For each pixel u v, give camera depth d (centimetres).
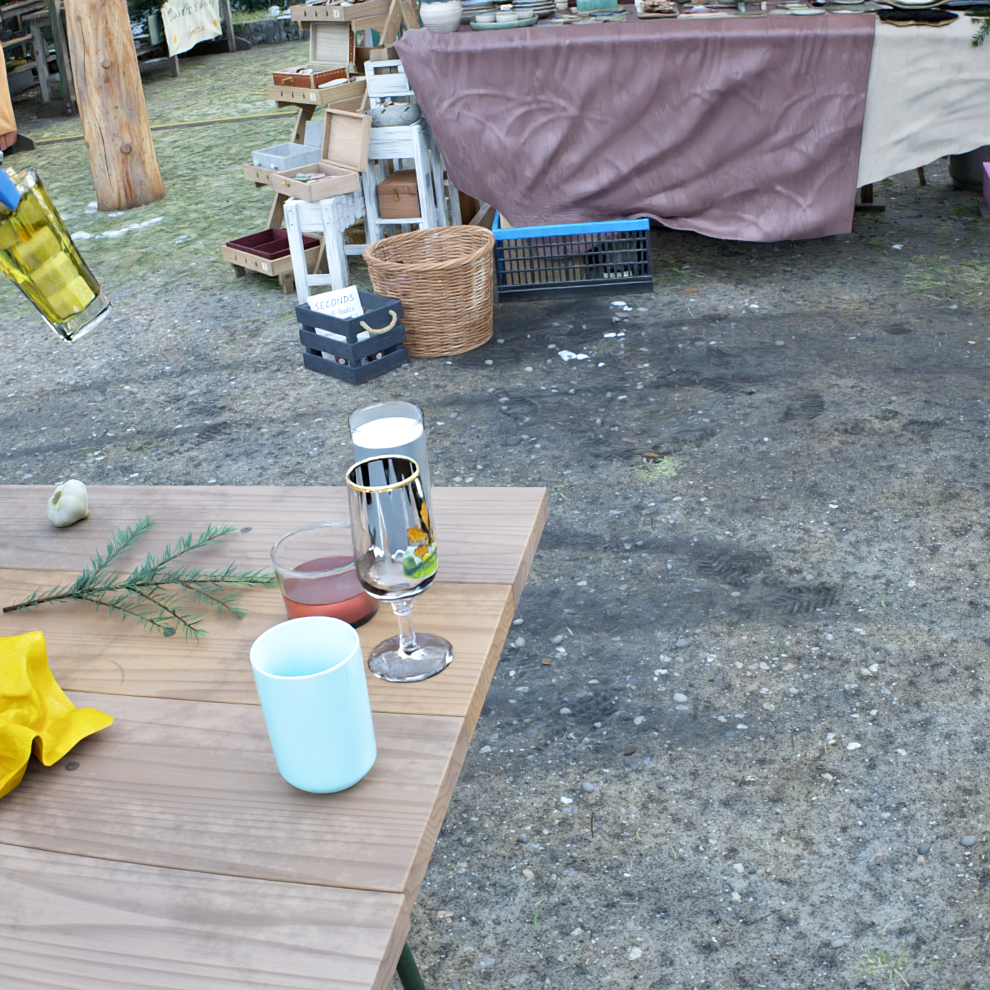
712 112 370.9
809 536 255.9
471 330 371.9
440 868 183.4
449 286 355.7
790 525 260.8
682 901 171.7
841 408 308.2
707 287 397.0
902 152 363.2
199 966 70.8
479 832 189.6
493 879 180.2
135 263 495.3
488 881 179.9
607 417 317.7
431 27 385.7
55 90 1063.4
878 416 302.0
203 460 321.0
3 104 758.9
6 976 70.5
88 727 90.4
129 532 121.2
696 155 378.8
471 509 118.0
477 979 163.2
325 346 357.9
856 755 194.4
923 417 298.9
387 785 84.3
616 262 415.2
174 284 463.9
